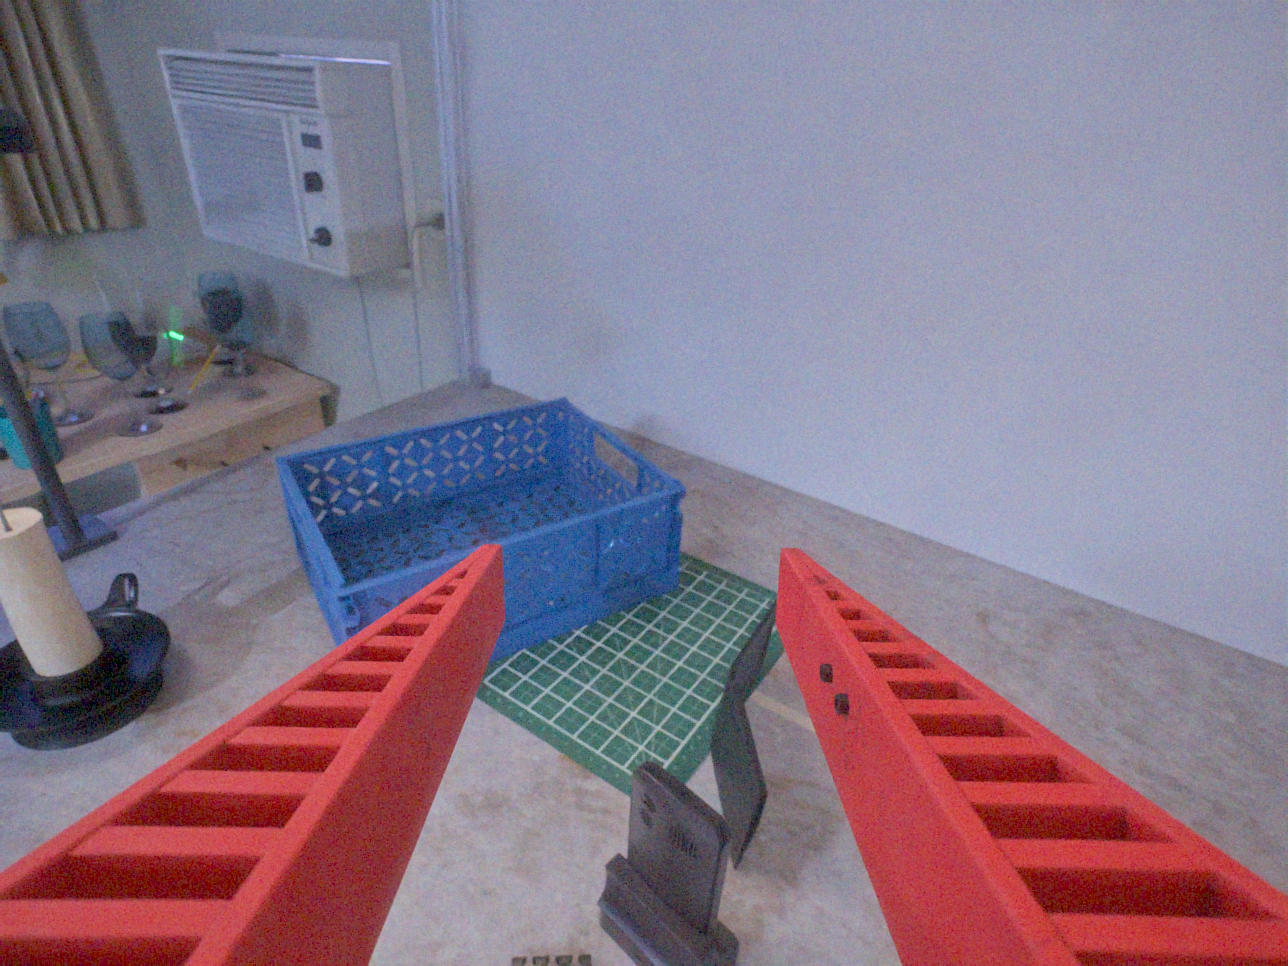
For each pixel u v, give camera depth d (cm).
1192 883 6.3
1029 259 70.2
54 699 55.4
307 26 124.3
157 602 70.2
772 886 49.0
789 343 88.4
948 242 73.7
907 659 10.5
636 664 66.4
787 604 14.6
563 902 47.2
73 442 130.7
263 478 91.5
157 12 146.9
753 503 93.1
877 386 84.2
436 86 100.1
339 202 117.7
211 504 85.7
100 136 153.5
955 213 72.3
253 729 8.3
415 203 125.9
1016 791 7.3
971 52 66.2
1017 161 67.5
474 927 45.5
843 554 84.2
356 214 120.9
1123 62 60.6
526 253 106.8
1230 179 59.7
